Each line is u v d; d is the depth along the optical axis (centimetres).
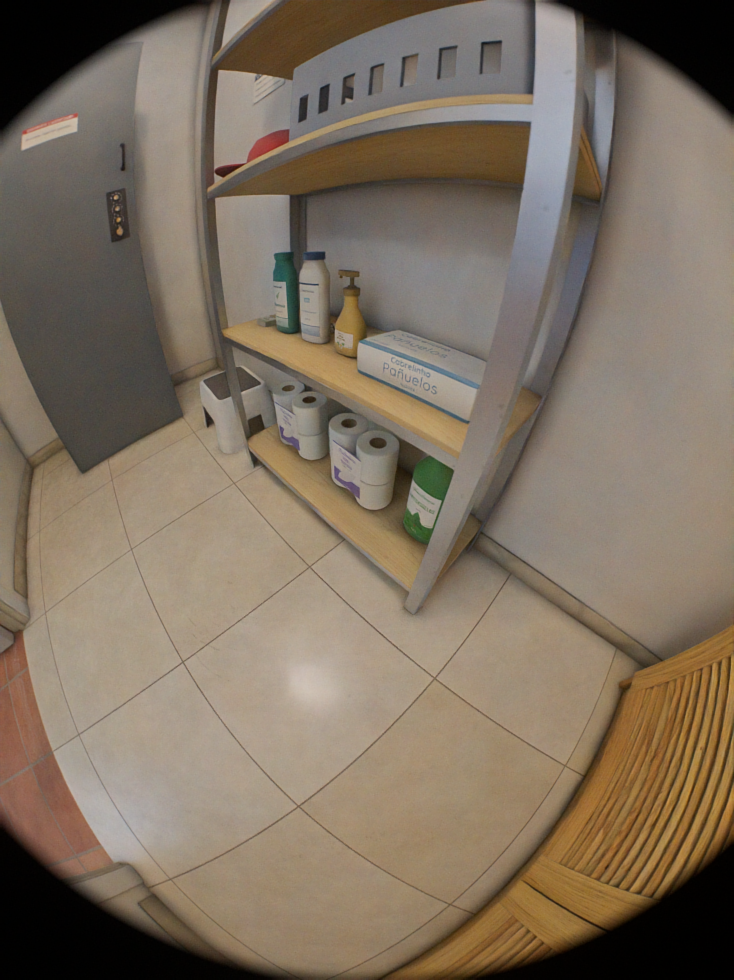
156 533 82.2
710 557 34.2
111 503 88.2
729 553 30.2
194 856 19.7
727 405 24.4
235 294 112.2
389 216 50.0
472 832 31.1
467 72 8.6
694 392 28.7
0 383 62.8
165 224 92.1
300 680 58.2
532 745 45.8
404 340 47.8
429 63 9.0
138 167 58.7
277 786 38.8
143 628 59.8
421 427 39.8
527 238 17.5
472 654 64.4
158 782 31.9
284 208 66.1
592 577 60.8
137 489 94.6
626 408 39.9
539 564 72.5
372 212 51.7
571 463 53.6
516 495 68.2
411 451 87.6
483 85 9.2
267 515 92.0
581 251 31.1
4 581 43.3
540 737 47.0
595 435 47.0
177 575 73.2
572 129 8.4
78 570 66.4
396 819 35.0
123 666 50.6
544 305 21.8
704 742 14.5
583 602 66.0
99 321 73.9
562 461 55.0
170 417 124.4
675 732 22.3
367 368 48.4
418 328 63.5
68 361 70.9
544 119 8.9
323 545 85.8
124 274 71.2
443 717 53.1
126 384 97.9
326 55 10.8
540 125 9.6
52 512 79.9
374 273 62.3
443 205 41.6
